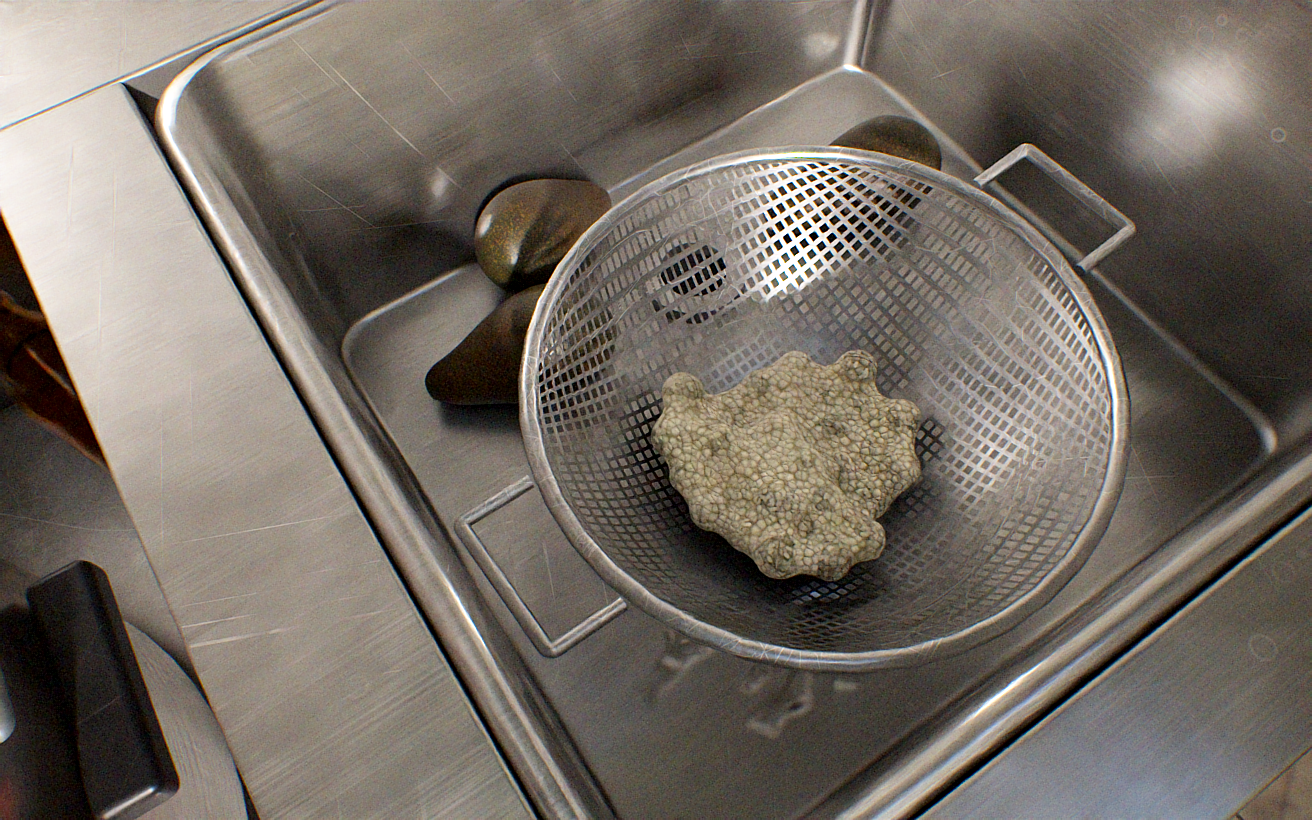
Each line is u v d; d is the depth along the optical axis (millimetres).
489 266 535
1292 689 262
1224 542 284
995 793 252
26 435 657
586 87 541
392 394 557
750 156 481
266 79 419
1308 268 457
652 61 555
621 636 485
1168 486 514
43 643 391
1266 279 481
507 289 547
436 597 284
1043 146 565
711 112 626
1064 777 254
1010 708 263
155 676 490
